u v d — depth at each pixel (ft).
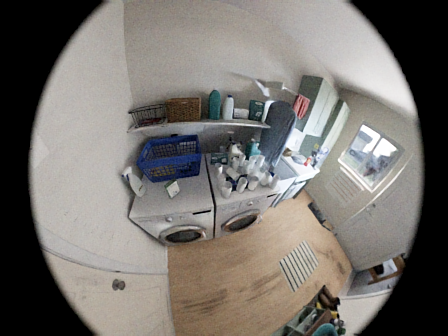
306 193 7.428
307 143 5.394
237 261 3.852
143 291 1.434
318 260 3.641
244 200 2.646
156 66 1.858
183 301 2.398
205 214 2.511
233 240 4.558
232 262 3.805
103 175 1.255
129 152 2.205
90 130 0.906
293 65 2.669
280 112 3.079
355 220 3.342
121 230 1.513
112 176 1.514
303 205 6.478
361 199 3.310
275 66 2.657
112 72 1.099
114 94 1.357
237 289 2.990
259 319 2.090
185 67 2.158
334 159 5.049
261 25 1.674
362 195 3.264
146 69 1.795
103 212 1.136
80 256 0.442
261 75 2.823
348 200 4.127
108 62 0.888
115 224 1.380
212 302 2.549
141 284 1.475
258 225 5.247
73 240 0.434
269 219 5.558
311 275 3.150
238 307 2.468
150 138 3.123
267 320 2.029
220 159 3.422
